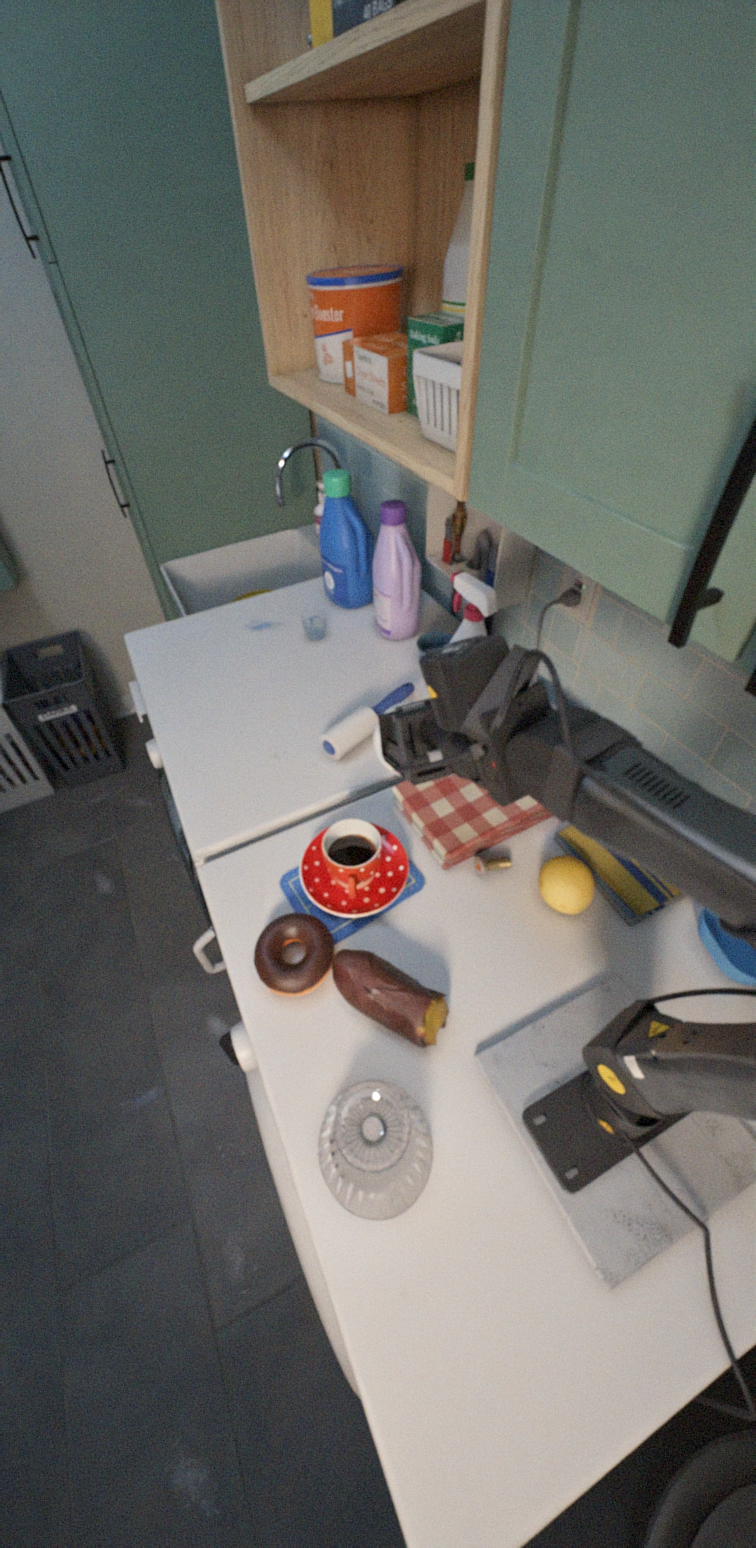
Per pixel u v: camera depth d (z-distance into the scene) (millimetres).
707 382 372
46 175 1212
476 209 489
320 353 999
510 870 796
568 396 478
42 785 2234
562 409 489
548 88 394
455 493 664
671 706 892
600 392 448
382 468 1493
